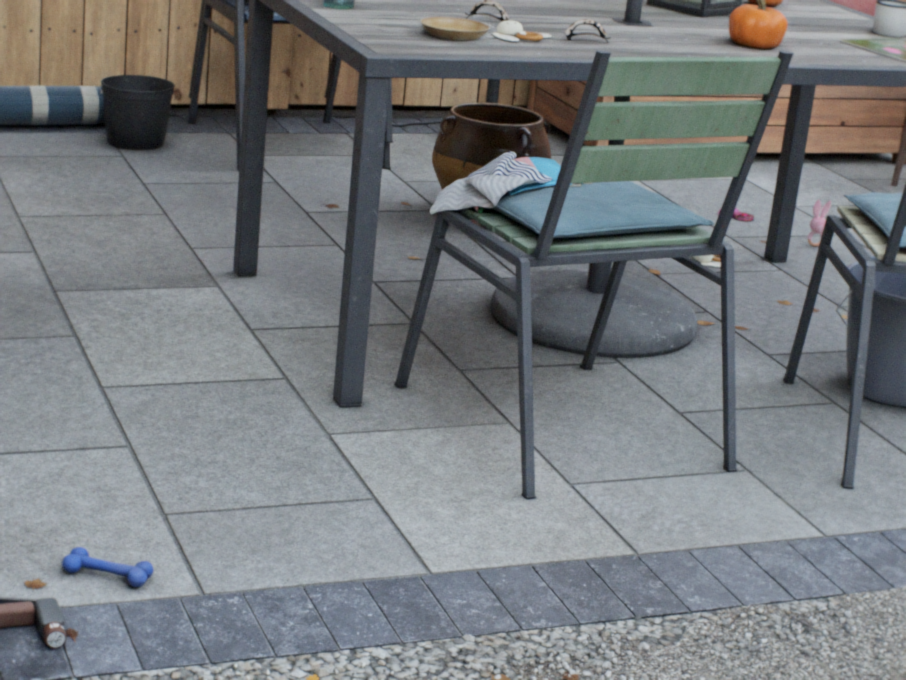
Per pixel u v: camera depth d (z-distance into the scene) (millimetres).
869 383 4043
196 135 5726
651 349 4191
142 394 3693
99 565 2943
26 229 4647
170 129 5766
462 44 3688
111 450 3420
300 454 3490
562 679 2791
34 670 2660
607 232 3455
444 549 3167
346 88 6117
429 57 3526
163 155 5460
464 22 3819
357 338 3684
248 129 4325
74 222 4743
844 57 3994
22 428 3474
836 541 3355
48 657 2698
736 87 3296
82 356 3856
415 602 2976
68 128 5654
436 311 4356
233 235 4770
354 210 3586
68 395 3649
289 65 5994
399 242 4856
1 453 3361
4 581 2904
